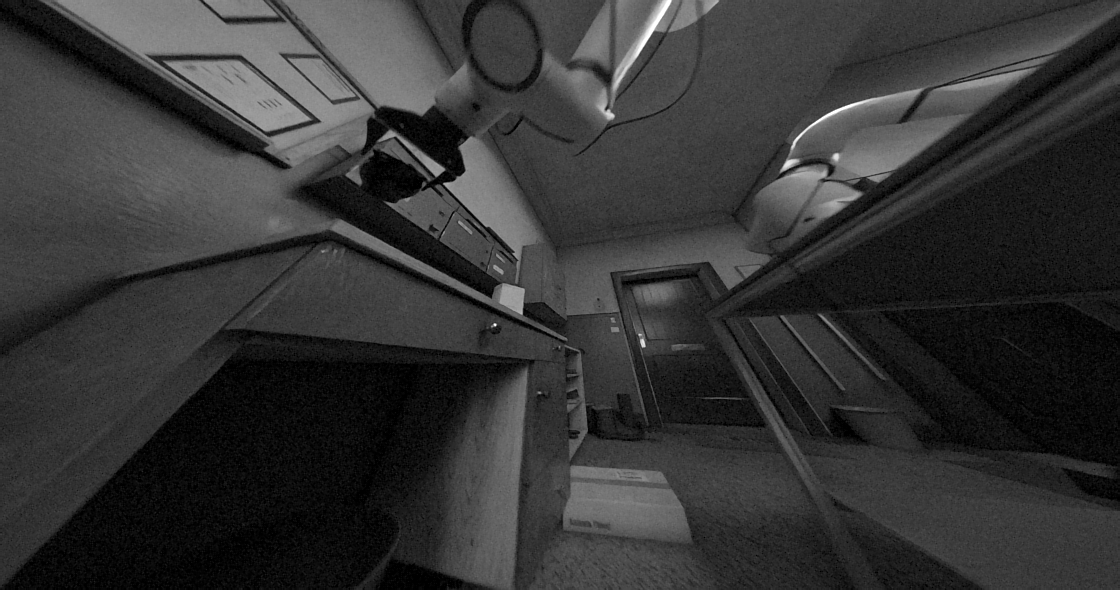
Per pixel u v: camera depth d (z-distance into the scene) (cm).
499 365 61.7
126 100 33.4
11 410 14.7
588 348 225.3
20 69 27.3
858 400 151.6
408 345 25.5
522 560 37.8
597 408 150.5
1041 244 37.8
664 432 154.3
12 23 27.4
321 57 61.7
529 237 220.3
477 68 22.0
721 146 200.6
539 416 55.5
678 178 234.0
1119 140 20.5
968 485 82.9
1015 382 118.9
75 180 28.9
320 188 52.3
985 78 41.1
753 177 233.2
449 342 31.7
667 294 262.6
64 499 9.9
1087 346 98.4
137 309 21.6
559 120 27.6
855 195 37.2
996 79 40.3
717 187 245.8
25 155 26.6
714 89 159.7
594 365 212.8
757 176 232.0
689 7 82.6
